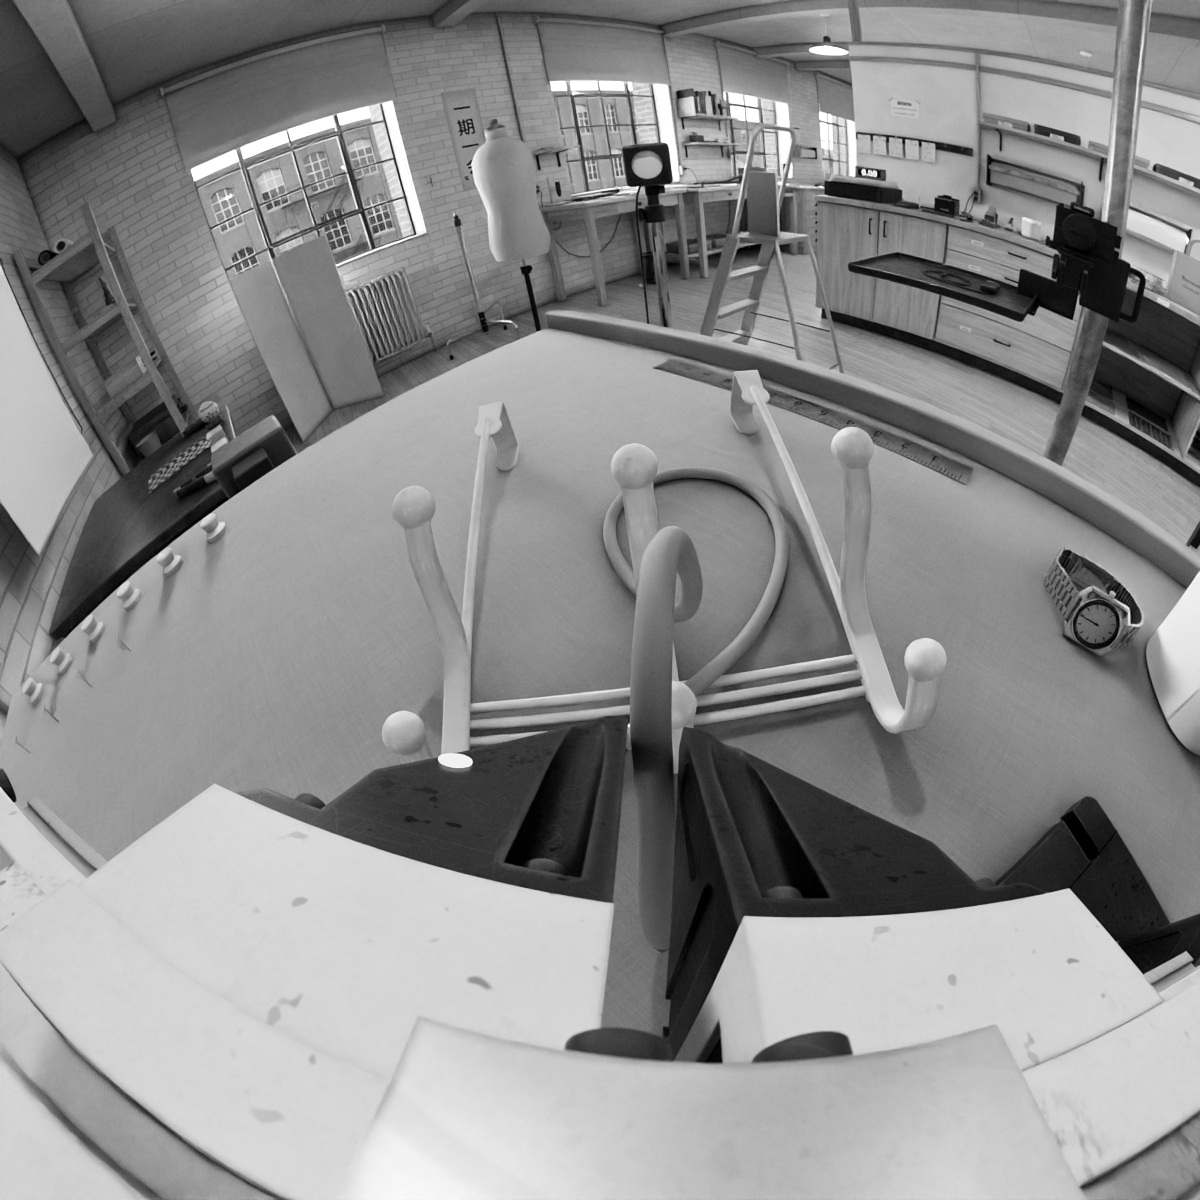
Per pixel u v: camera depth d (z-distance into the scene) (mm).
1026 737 173
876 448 336
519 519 332
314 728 238
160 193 1556
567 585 283
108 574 800
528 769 66
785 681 220
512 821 51
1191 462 1408
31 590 730
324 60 1646
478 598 286
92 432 1522
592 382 471
